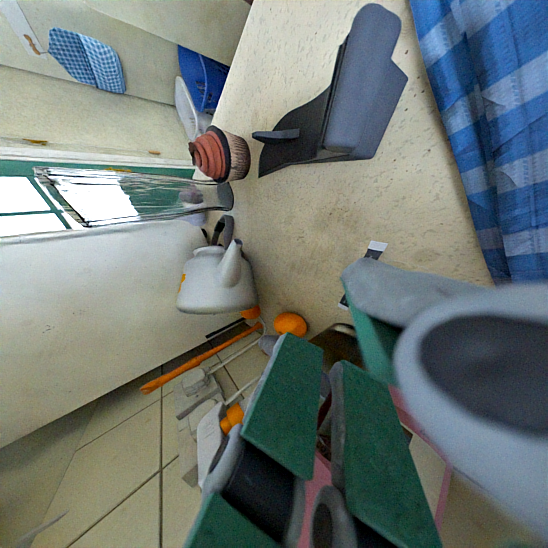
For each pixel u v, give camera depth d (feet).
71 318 0.989
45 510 0.745
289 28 0.348
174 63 3.601
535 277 0.250
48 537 0.649
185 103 4.404
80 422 1.178
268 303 1.171
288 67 0.384
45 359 0.941
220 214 1.064
